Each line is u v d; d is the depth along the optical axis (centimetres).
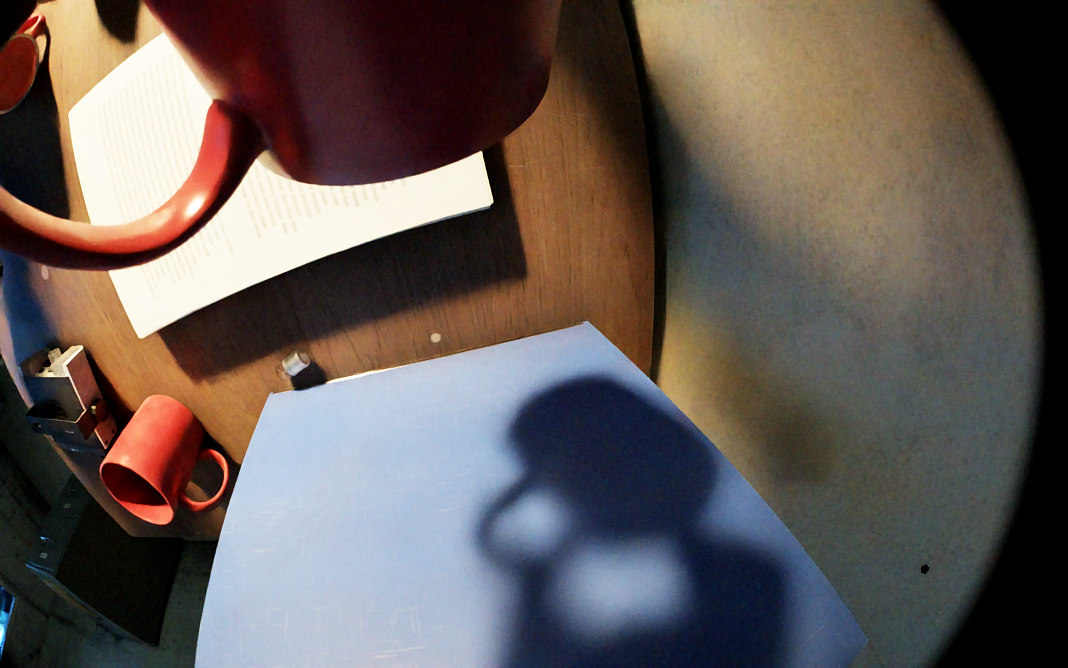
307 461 20.6
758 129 17.6
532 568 13.1
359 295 26.4
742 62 15.7
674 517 13.7
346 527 16.0
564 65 21.3
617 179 26.1
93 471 27.3
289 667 9.0
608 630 9.9
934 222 6.4
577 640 9.8
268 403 26.8
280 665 9.0
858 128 9.5
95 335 21.5
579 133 24.0
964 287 5.0
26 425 81.7
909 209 8.0
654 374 44.3
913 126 5.5
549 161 24.6
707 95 20.9
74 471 26.5
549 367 26.1
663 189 32.0
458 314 28.7
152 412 23.4
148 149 15.5
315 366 28.1
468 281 27.6
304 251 21.8
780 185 17.9
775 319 22.2
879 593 8.5
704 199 26.7
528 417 21.9
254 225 20.2
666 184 31.2
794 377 20.9
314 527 16.0
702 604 9.5
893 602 6.6
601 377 24.1
